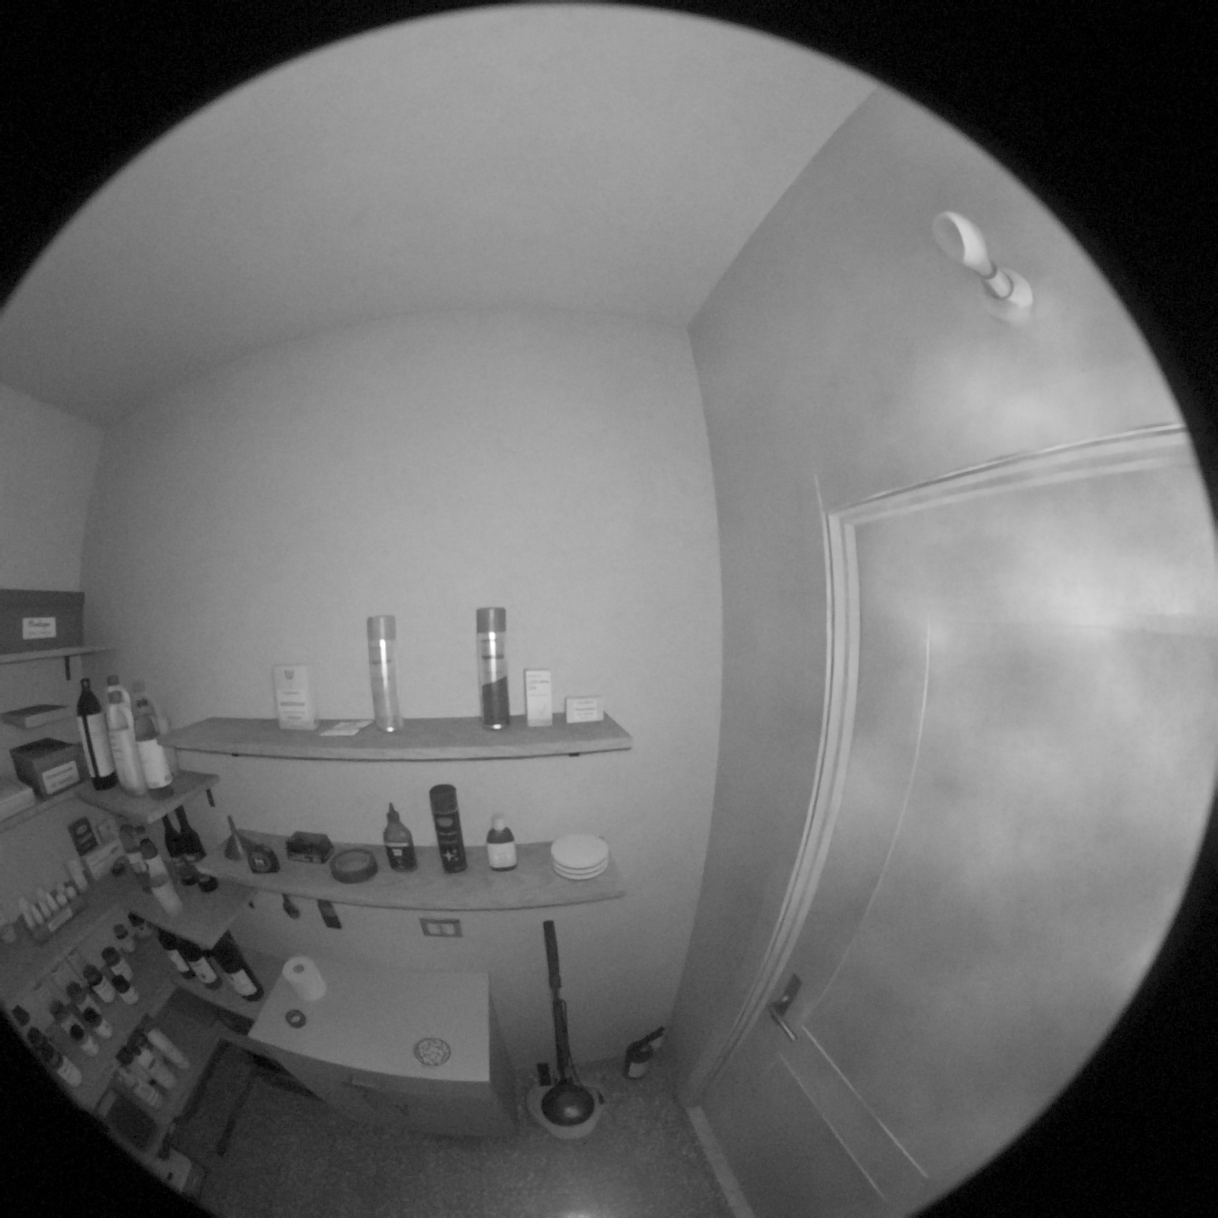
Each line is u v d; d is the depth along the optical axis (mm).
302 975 633
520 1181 367
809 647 558
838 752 522
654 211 375
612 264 559
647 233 445
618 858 893
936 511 321
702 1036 753
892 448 322
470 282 601
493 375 738
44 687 393
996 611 248
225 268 270
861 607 498
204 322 392
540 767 841
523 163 253
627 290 652
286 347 631
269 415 657
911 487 318
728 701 855
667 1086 818
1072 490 105
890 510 382
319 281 458
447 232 421
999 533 228
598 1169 428
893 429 317
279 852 683
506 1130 552
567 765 849
